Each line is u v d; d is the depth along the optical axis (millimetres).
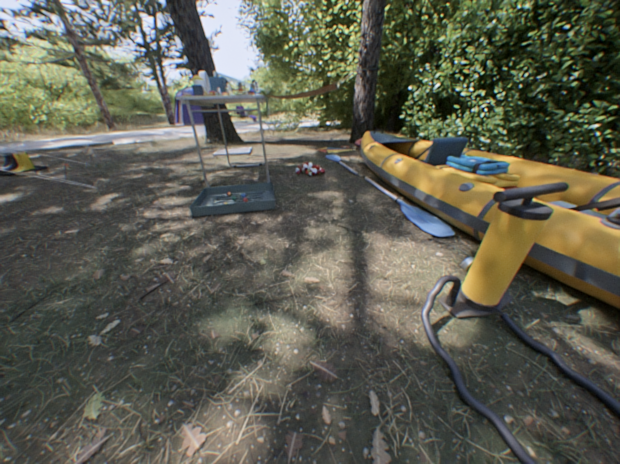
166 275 861
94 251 1030
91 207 1537
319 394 494
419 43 2945
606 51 1399
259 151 3553
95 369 548
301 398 487
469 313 661
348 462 395
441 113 2985
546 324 637
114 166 2769
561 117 1735
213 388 508
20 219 1378
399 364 549
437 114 2974
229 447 416
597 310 660
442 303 699
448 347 585
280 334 631
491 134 2193
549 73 1592
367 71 3578
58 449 413
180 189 1859
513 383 502
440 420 446
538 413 450
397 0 3798
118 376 533
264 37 6267
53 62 8896
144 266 925
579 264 655
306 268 894
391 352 577
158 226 1253
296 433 430
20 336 632
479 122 2316
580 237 667
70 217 1391
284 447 415
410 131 3460
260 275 861
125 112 14047
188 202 1581
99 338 626
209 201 1568
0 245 1096
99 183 2085
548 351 543
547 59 1612
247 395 493
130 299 759
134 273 885
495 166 1300
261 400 485
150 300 753
